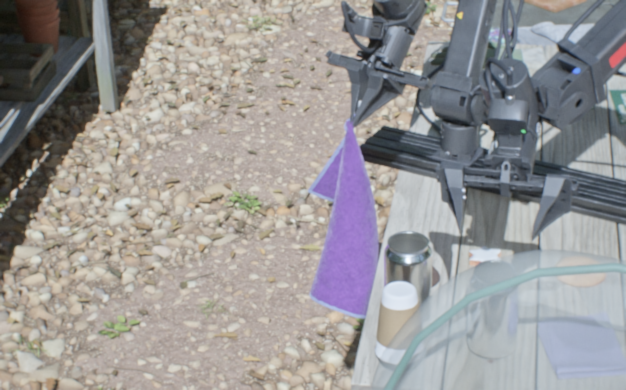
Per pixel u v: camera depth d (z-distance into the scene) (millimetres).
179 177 3755
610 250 1919
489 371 1669
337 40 4635
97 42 4028
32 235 3482
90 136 4025
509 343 1676
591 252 1916
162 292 3214
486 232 1975
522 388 1636
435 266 1894
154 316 3132
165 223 3522
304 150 3882
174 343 3031
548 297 1815
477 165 2101
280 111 4126
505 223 1997
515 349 1709
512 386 1641
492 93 1546
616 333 1735
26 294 3259
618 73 1707
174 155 3877
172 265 3347
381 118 4090
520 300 1810
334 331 3077
